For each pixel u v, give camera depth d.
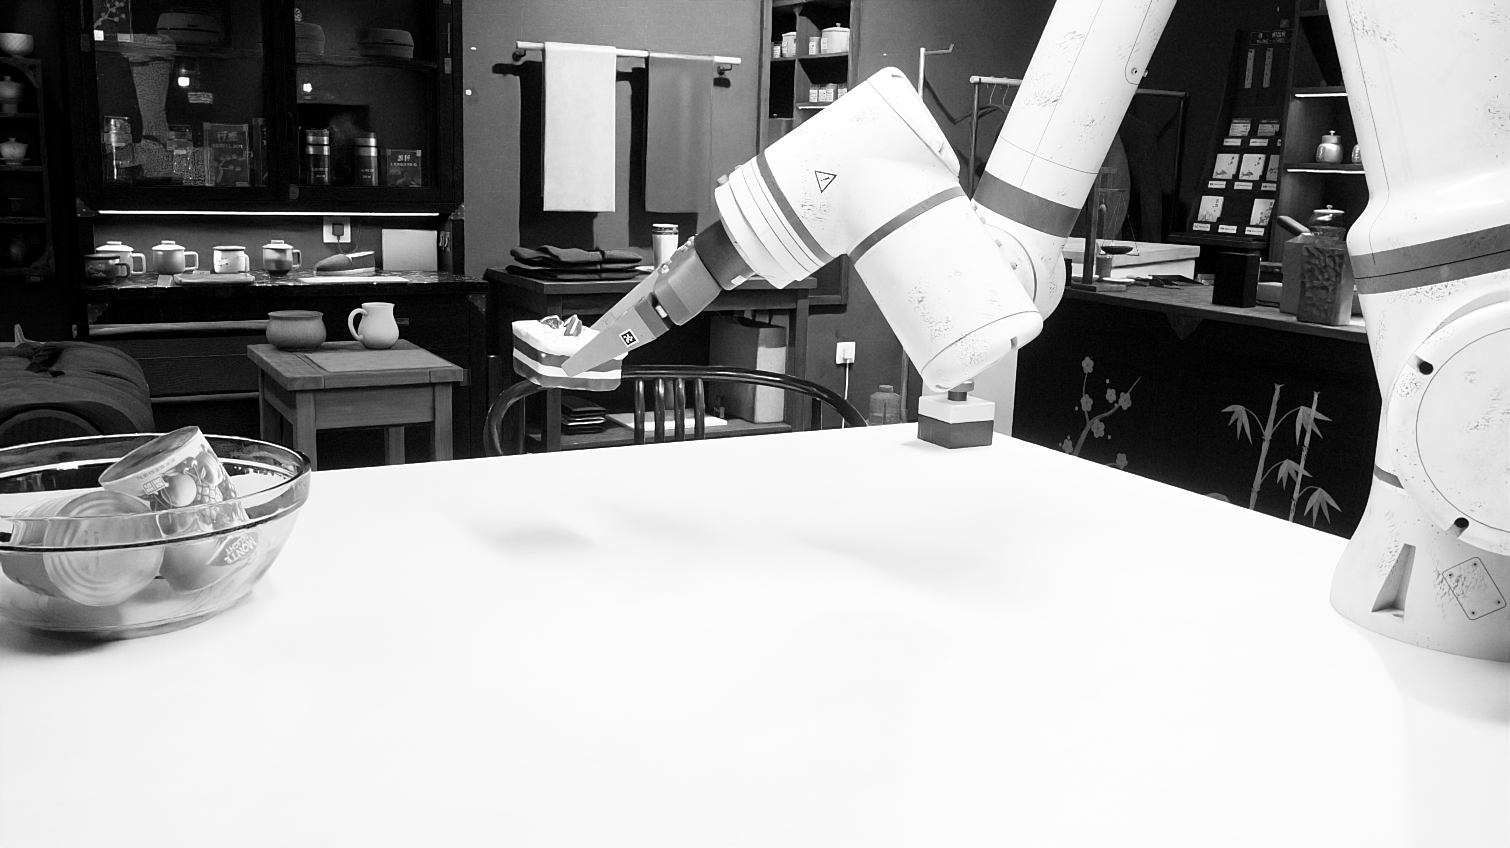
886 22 5.210
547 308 4.171
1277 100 5.263
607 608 1.022
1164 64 5.770
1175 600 1.088
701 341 5.065
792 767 0.767
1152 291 3.675
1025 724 0.837
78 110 3.639
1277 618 1.052
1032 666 0.934
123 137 3.786
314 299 3.845
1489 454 0.797
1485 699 0.903
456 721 0.813
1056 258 1.103
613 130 4.622
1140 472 3.490
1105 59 1.029
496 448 2.543
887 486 1.434
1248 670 0.940
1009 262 1.008
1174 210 5.714
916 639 0.979
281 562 1.106
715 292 1.036
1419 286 0.814
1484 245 0.785
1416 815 0.735
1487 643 0.974
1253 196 5.231
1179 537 1.274
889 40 5.232
